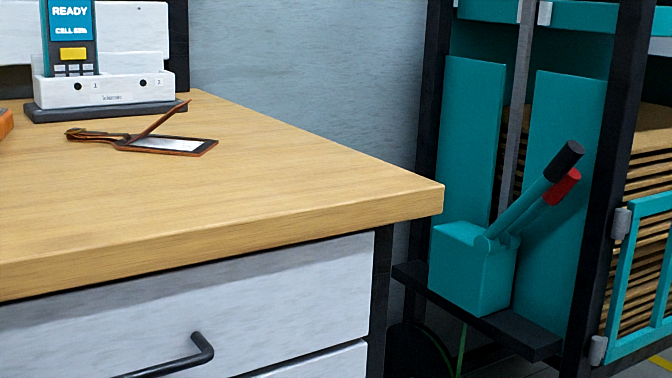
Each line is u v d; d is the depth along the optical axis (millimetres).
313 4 1299
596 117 1075
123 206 558
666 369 1974
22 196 572
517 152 1244
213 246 530
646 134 1253
